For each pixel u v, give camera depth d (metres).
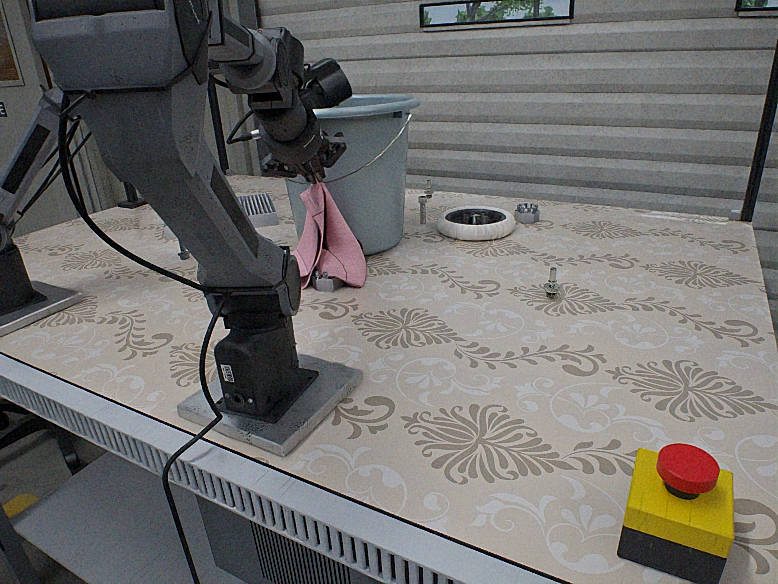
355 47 1.581
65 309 0.846
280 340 0.544
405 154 0.972
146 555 1.196
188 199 0.364
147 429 0.564
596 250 0.971
